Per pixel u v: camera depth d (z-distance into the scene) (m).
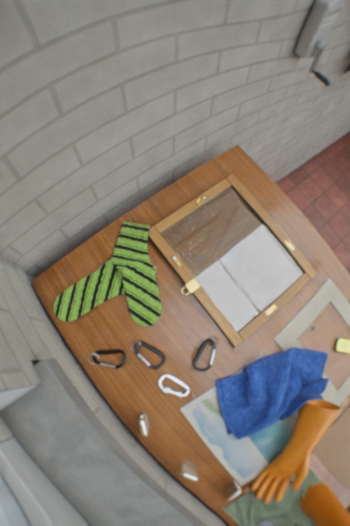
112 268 0.671
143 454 0.543
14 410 0.379
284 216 0.722
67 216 0.646
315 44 0.496
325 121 1.276
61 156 0.473
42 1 0.205
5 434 0.345
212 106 0.629
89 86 0.374
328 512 0.430
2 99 0.281
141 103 0.485
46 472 0.348
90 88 0.379
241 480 0.535
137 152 0.617
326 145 1.784
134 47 0.347
